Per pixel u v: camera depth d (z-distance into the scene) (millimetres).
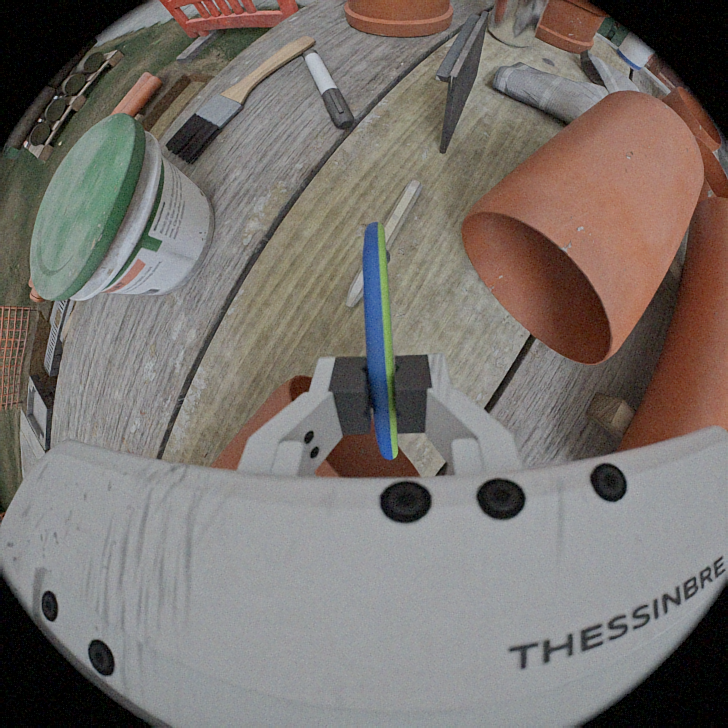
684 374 128
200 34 880
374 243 90
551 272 192
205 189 239
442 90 212
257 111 229
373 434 211
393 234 219
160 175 151
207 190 239
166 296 248
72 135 1103
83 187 118
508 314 223
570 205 95
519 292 196
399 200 216
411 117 218
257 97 228
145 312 252
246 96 223
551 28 157
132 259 160
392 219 216
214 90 231
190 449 256
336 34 214
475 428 63
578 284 182
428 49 208
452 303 227
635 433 157
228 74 228
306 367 240
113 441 268
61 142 1116
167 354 252
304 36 204
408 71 220
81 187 118
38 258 124
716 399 99
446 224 223
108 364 261
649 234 88
